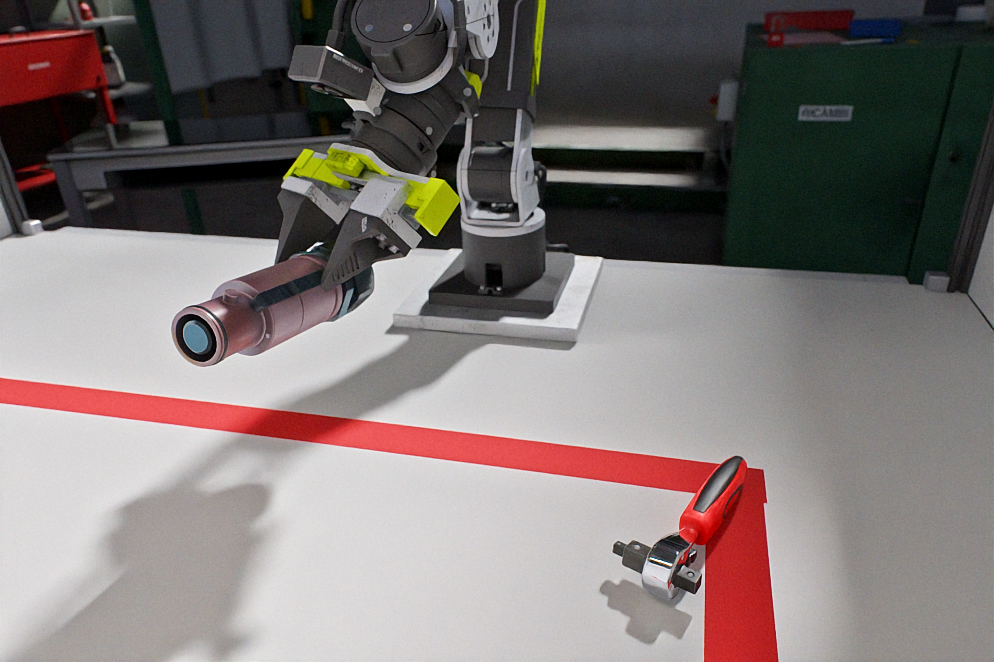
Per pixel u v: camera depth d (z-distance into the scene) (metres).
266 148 2.042
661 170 4.455
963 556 0.465
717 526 0.479
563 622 0.430
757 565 0.463
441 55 0.517
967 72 2.012
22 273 0.983
